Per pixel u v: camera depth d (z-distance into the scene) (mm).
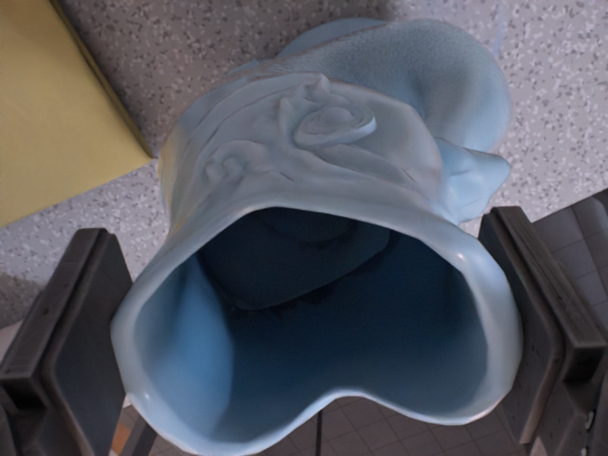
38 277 360
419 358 125
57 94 287
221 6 283
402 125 120
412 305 157
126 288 114
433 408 107
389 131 117
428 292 156
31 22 272
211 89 188
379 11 280
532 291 89
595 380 82
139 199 332
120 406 107
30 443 78
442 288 147
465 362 106
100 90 285
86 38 293
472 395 99
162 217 337
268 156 121
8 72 283
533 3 274
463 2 276
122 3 284
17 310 373
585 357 79
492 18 278
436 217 84
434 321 134
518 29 280
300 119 130
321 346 156
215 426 120
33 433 79
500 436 1570
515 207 107
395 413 1554
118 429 1632
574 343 78
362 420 1572
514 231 100
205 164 130
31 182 314
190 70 297
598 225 1275
